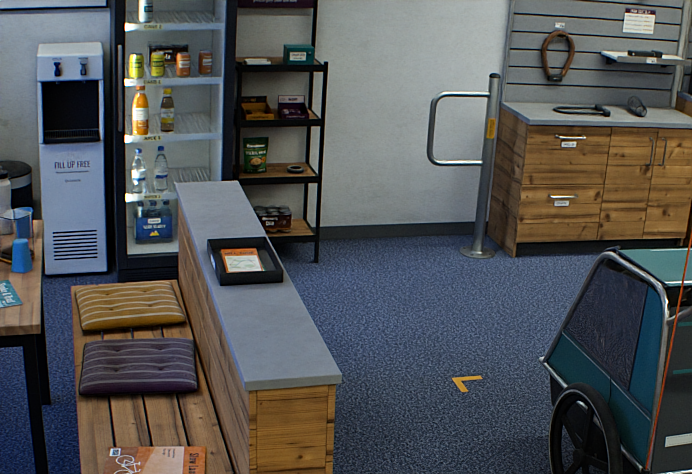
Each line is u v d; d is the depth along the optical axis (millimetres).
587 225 6062
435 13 5657
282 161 5726
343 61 5602
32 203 5135
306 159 5727
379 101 5768
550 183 5867
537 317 5270
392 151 5920
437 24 5688
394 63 5703
